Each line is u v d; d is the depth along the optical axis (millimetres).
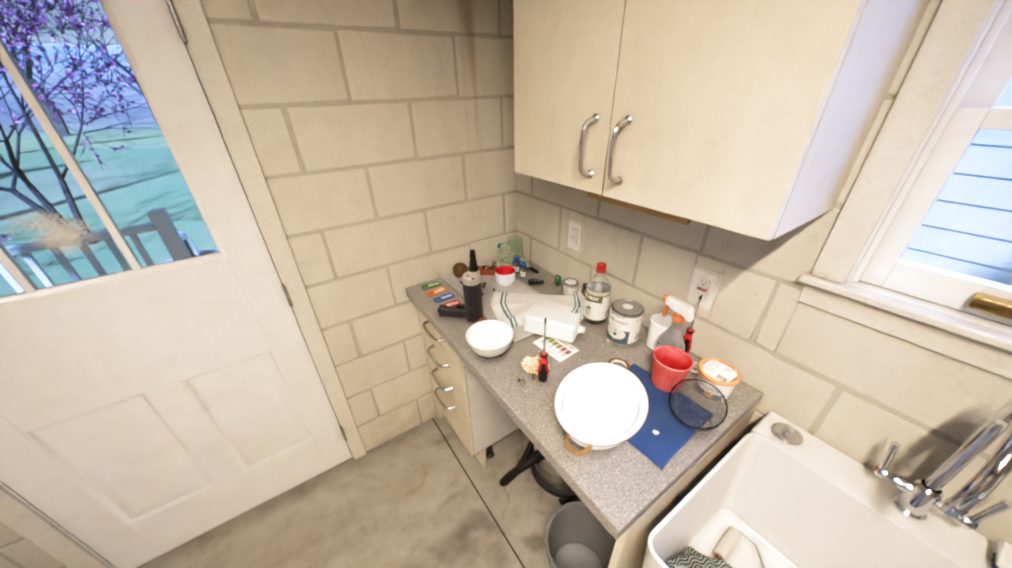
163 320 1111
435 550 1436
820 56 474
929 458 734
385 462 1783
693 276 1059
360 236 1353
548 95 911
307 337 1386
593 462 804
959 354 648
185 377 1213
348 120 1169
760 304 921
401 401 1827
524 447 1840
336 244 1314
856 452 842
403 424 1906
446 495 1631
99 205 935
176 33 880
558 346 1165
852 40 458
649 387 997
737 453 887
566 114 881
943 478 668
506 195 1663
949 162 616
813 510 836
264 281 1230
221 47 934
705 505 899
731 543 931
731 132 591
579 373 941
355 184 1266
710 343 1077
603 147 818
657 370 958
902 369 728
